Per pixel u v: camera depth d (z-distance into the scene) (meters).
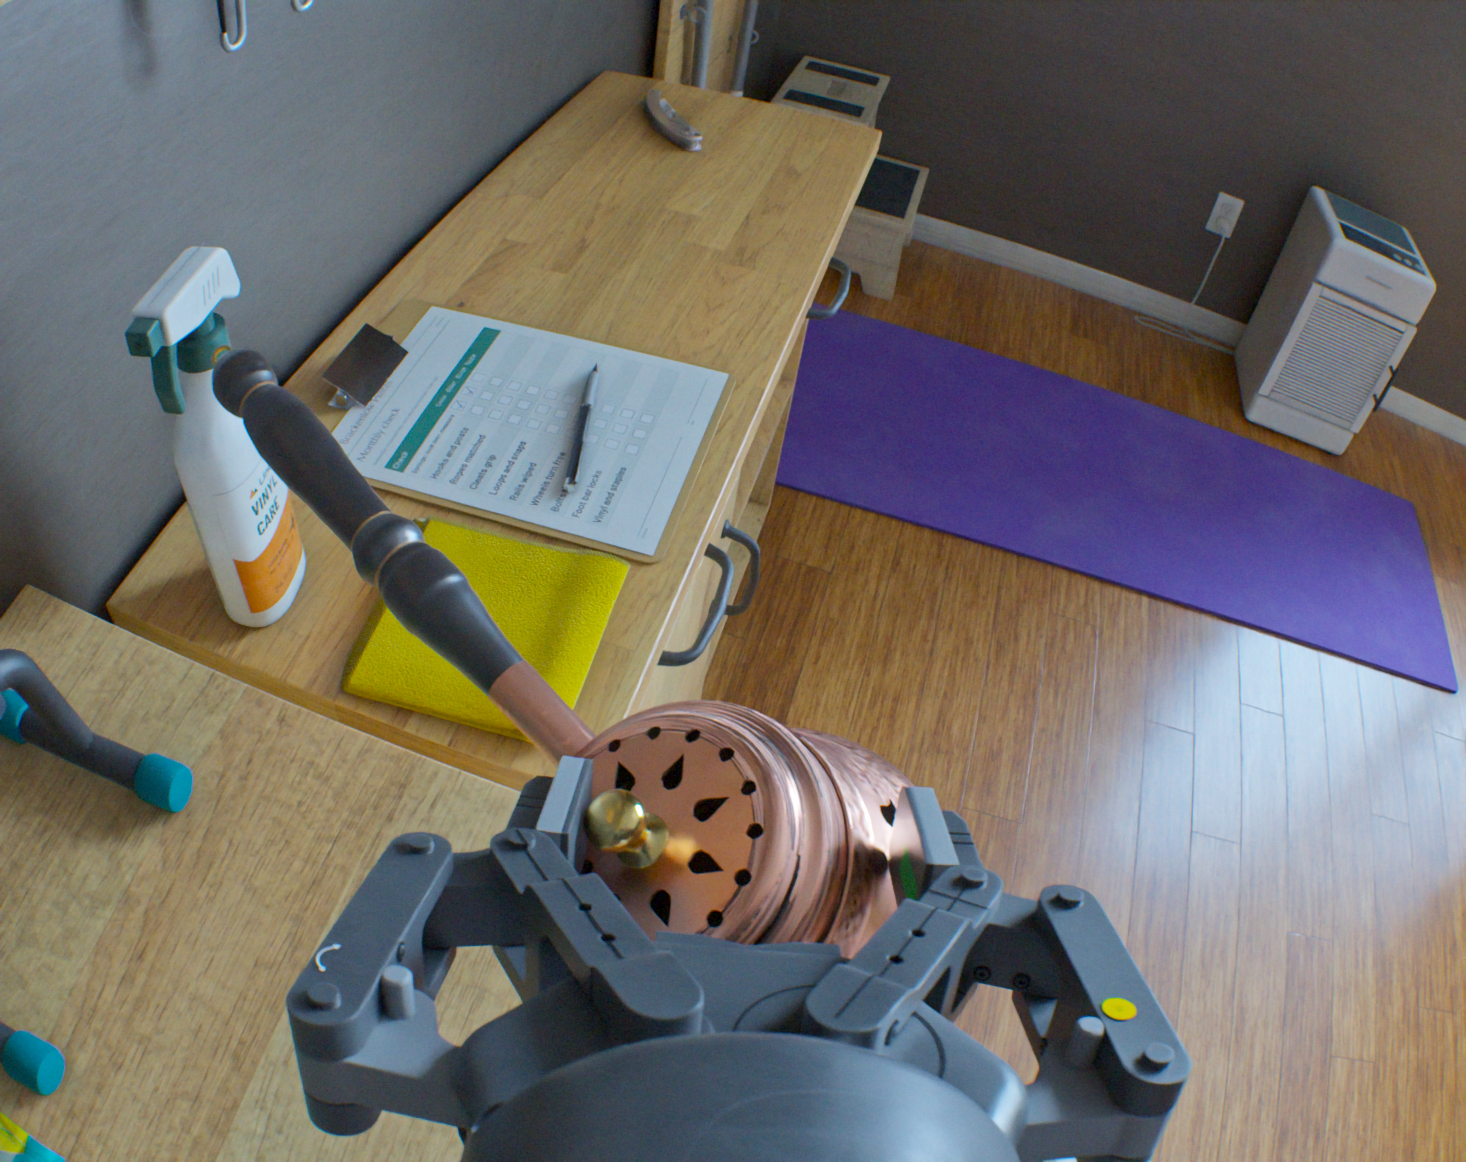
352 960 0.146
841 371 2.207
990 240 2.589
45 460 0.570
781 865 0.212
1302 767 1.677
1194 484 2.131
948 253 2.625
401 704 0.637
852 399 2.149
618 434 0.821
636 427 0.829
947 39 2.237
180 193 0.622
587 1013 0.145
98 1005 0.407
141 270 0.610
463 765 0.637
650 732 0.265
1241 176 2.234
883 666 1.722
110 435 0.633
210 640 0.650
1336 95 1.988
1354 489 2.223
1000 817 1.556
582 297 0.944
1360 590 1.991
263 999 0.430
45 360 0.543
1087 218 2.464
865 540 1.904
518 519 0.751
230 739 0.518
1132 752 1.663
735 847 0.216
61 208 0.510
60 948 0.420
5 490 0.537
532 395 0.840
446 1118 0.135
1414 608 1.980
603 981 0.142
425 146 0.952
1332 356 2.110
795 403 2.117
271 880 0.470
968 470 2.052
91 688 0.522
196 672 0.541
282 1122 0.392
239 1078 0.401
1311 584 1.979
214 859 0.471
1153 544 1.987
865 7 2.235
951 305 2.458
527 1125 0.101
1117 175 2.352
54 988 0.406
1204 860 1.535
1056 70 2.209
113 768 0.471
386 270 0.968
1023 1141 0.135
